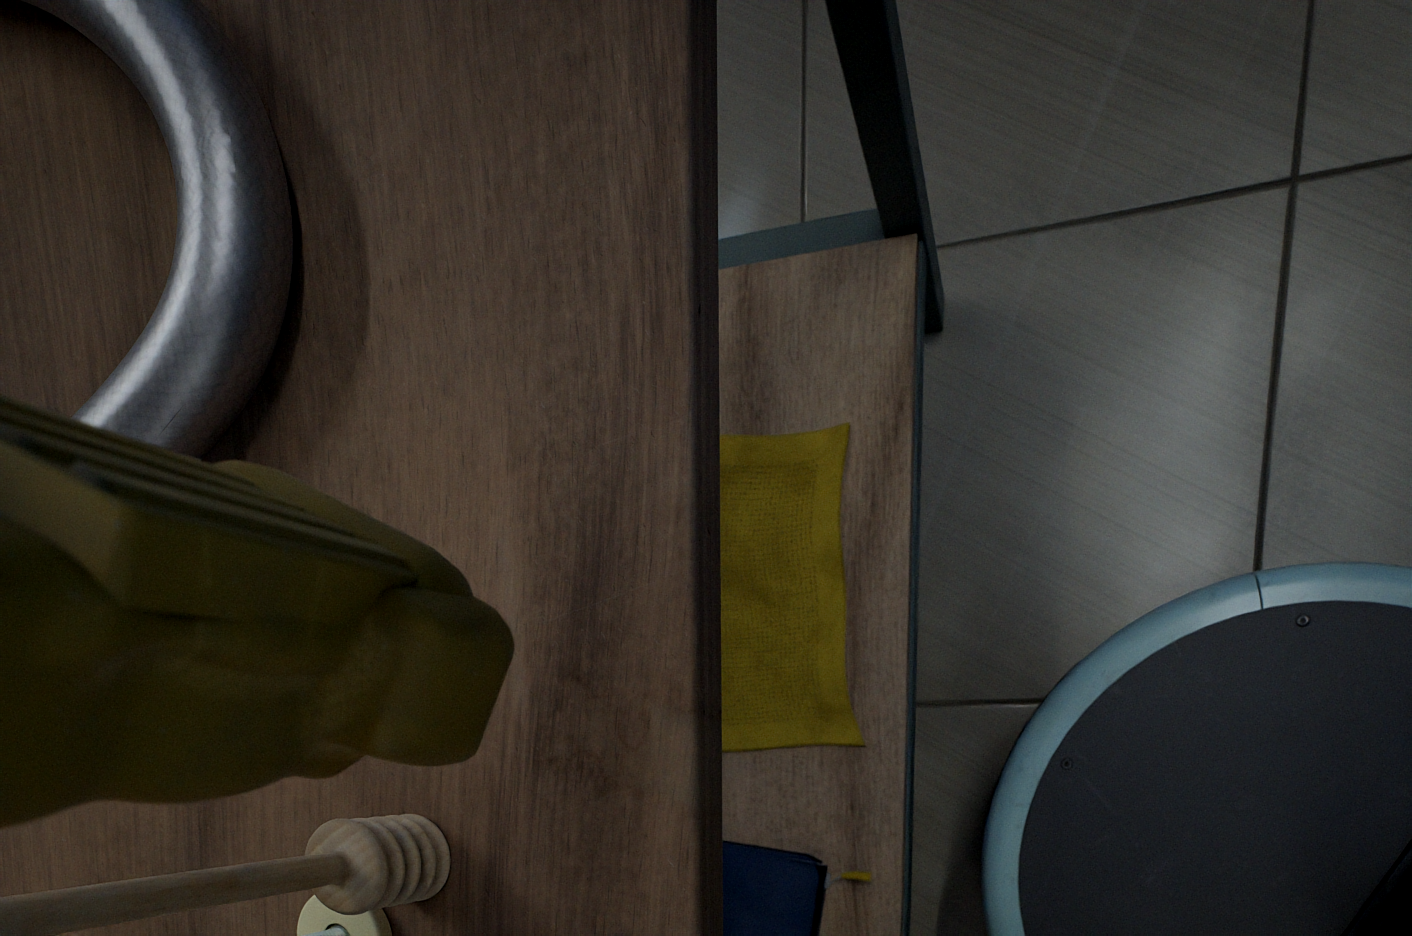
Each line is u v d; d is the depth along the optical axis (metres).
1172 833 0.661
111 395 0.193
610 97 0.174
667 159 0.172
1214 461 0.785
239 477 0.077
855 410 0.709
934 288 0.760
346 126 0.191
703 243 0.180
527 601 0.196
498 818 0.207
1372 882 0.627
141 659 0.057
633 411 0.182
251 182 0.182
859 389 0.705
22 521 0.051
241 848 0.231
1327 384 0.752
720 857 0.208
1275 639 0.621
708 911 0.202
